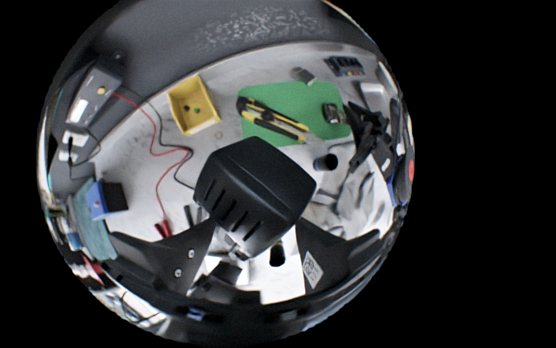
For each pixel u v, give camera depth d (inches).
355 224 7.32
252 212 3.40
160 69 9.83
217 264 10.06
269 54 10.81
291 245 9.76
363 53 6.81
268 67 11.60
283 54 10.92
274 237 3.17
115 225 15.09
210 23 6.78
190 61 10.30
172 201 12.73
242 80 12.11
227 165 3.99
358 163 5.27
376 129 4.56
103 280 36.33
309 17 5.42
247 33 8.46
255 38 9.15
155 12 3.99
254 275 10.12
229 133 11.95
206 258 10.74
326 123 9.78
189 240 3.13
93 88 5.74
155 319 51.70
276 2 4.51
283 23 7.12
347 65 8.74
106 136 14.27
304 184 3.90
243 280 9.68
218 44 9.24
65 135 8.00
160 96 12.45
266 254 10.18
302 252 3.12
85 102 6.17
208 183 4.22
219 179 3.96
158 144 13.68
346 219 7.27
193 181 12.36
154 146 13.79
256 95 11.48
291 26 7.38
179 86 11.56
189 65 10.74
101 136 13.99
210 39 8.47
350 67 8.02
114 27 3.07
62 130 7.11
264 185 3.63
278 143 10.74
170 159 13.14
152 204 13.32
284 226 3.06
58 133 6.62
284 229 3.06
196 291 5.39
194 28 6.90
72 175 17.19
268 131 11.01
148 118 14.45
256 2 4.83
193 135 12.75
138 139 14.56
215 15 6.04
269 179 3.80
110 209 11.41
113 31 3.40
